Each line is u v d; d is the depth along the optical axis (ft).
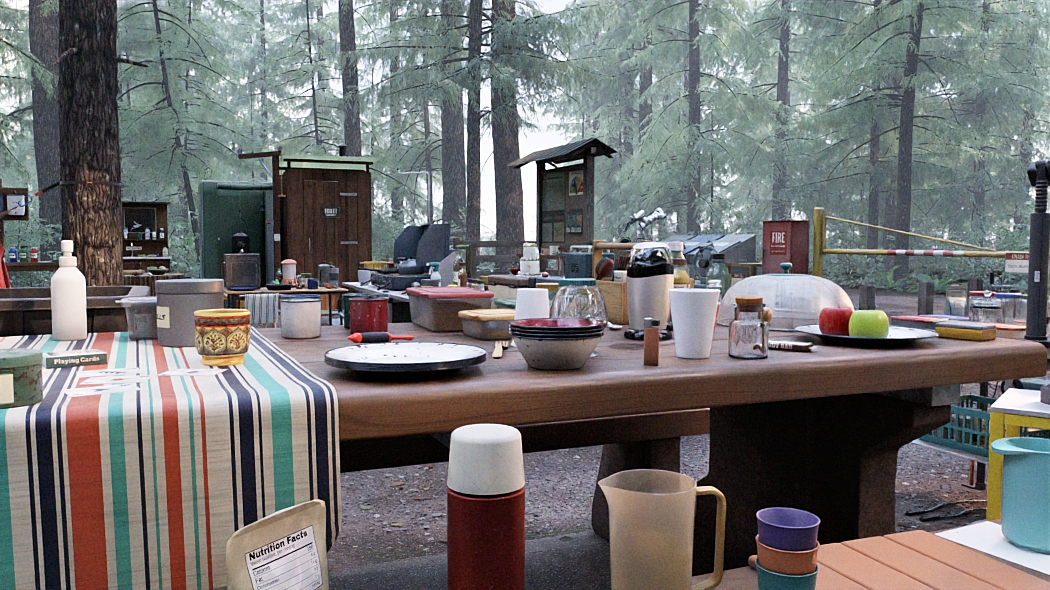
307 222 40.646
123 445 3.379
